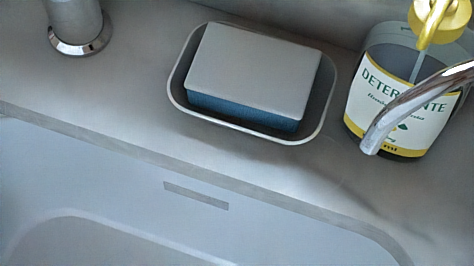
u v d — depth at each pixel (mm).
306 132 554
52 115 570
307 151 559
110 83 583
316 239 608
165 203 657
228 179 556
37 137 625
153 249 739
